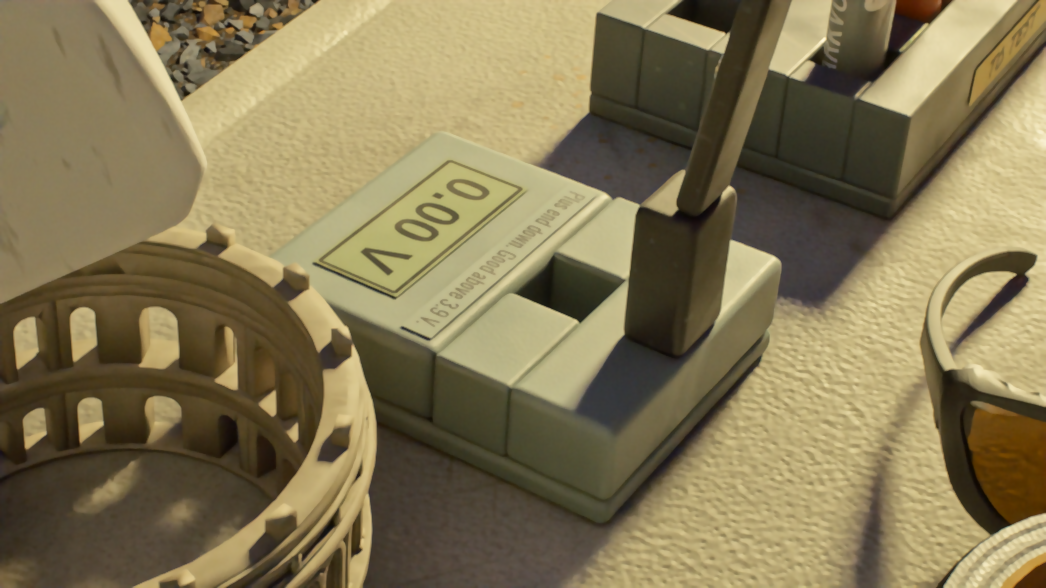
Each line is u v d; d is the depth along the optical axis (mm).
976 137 662
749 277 541
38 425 525
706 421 540
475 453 515
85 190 391
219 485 510
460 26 703
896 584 494
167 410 532
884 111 603
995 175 644
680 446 531
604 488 497
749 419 541
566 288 549
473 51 690
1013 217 626
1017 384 559
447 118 655
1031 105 680
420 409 519
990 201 632
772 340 570
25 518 497
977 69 644
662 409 508
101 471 512
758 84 476
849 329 576
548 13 714
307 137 641
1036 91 688
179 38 2208
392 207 557
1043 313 587
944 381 490
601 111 657
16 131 378
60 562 485
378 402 528
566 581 489
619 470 498
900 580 495
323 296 524
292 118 650
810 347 568
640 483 514
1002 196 635
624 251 548
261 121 647
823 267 599
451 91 668
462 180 570
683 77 635
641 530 505
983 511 496
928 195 633
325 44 689
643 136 652
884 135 606
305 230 548
